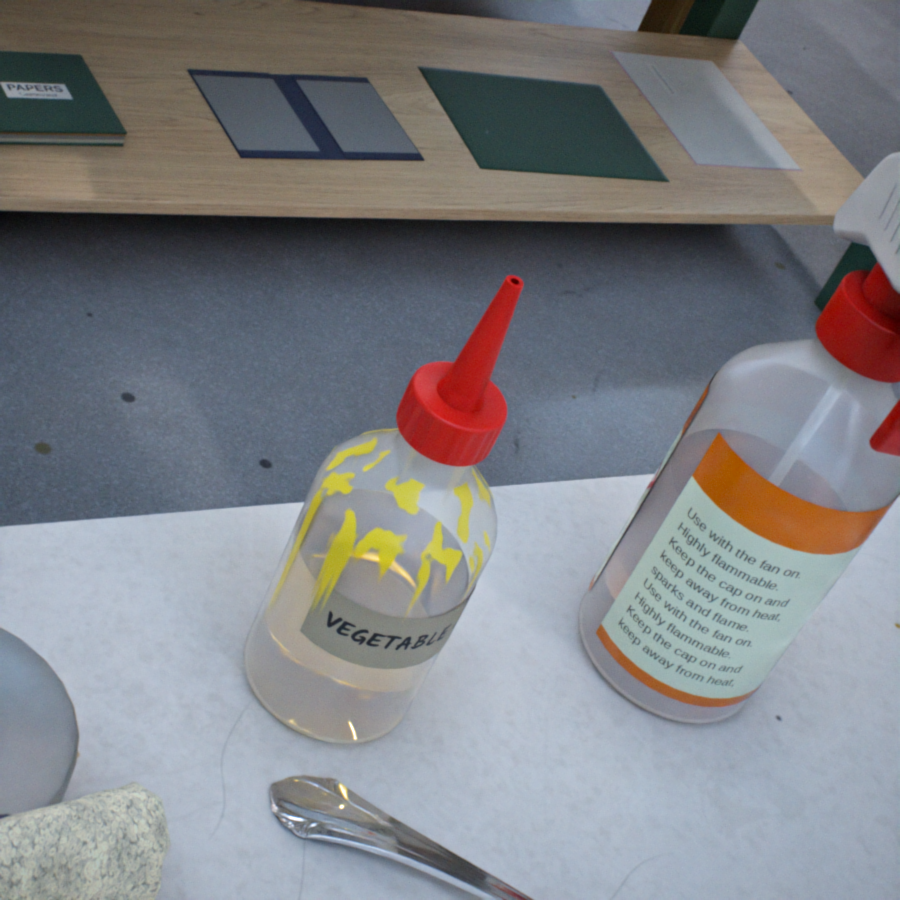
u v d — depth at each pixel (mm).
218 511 627
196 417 2038
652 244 2701
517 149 2416
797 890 592
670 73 2761
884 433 526
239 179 2122
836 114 3288
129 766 533
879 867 614
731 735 636
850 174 2723
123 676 558
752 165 2627
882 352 541
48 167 2002
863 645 700
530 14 3144
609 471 2241
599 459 2252
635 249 2672
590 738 610
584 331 2458
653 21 3082
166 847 472
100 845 449
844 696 674
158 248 2251
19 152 2003
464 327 2362
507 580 654
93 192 1997
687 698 617
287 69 2354
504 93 2522
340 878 531
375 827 538
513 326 2405
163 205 2038
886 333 536
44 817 435
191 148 2134
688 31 2959
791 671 673
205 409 2054
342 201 2166
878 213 544
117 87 2175
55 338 2053
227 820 532
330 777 552
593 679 632
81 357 2045
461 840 557
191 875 513
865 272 557
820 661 684
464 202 2266
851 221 559
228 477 1983
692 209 2466
